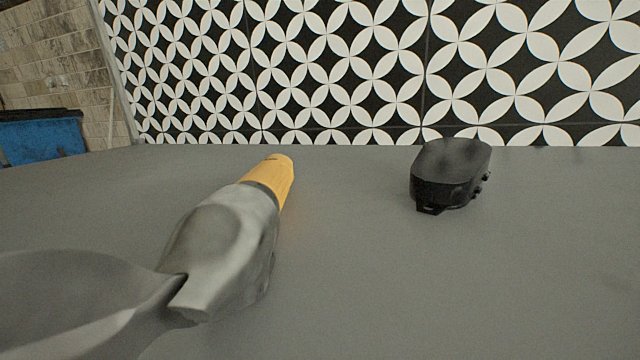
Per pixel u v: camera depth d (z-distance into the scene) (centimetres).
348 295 12.2
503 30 35.5
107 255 5.6
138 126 74.1
